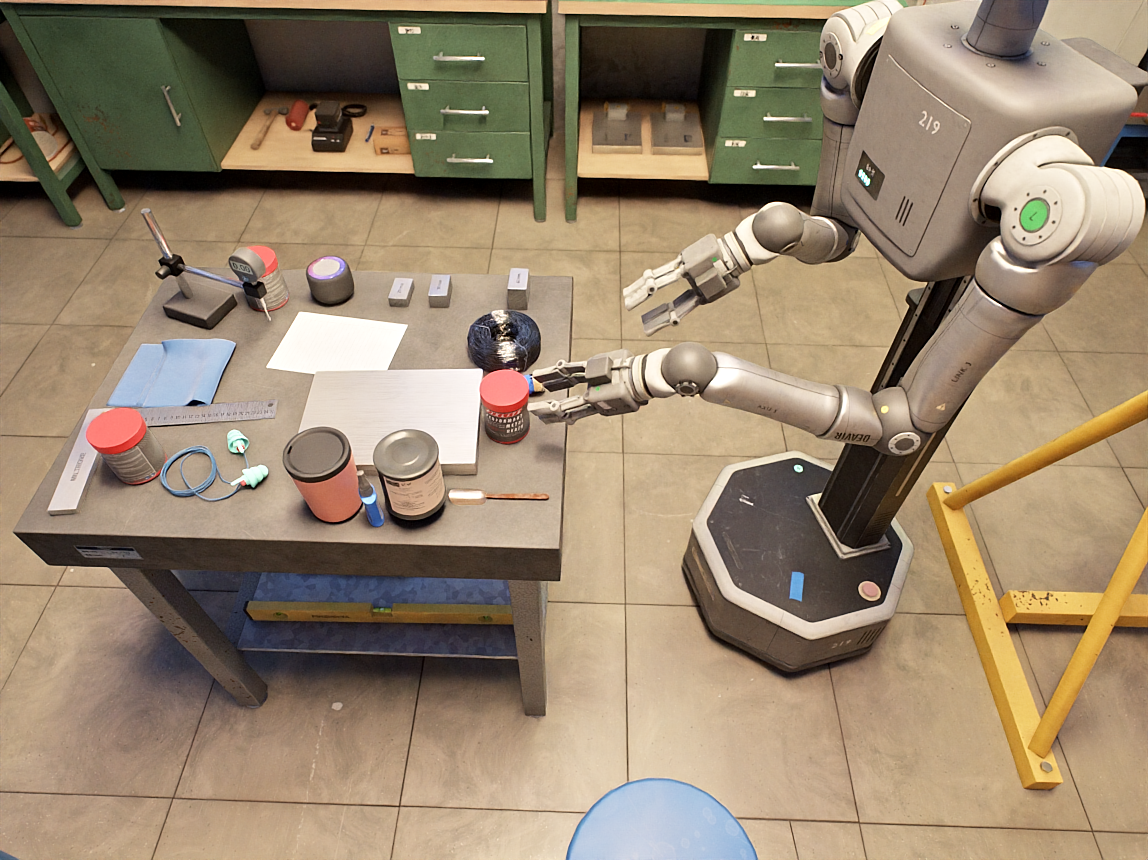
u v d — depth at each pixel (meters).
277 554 1.099
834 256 1.284
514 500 1.114
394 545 1.068
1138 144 3.120
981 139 0.847
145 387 1.251
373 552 1.085
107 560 1.129
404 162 2.908
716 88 2.737
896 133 0.963
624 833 1.151
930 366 0.950
